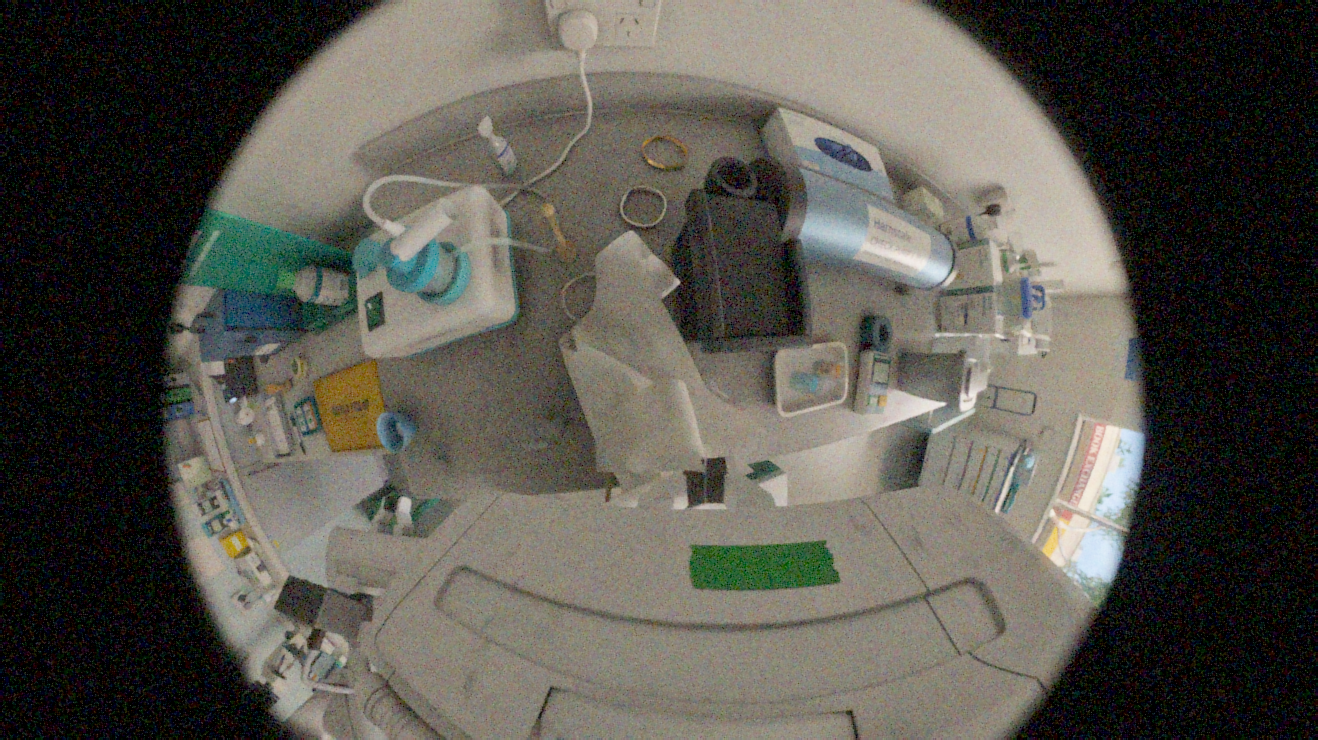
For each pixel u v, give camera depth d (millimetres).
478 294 176
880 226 178
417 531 1197
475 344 267
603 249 266
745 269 177
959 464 1178
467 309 178
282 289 170
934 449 1437
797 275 171
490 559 56
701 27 94
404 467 279
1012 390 820
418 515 476
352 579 117
